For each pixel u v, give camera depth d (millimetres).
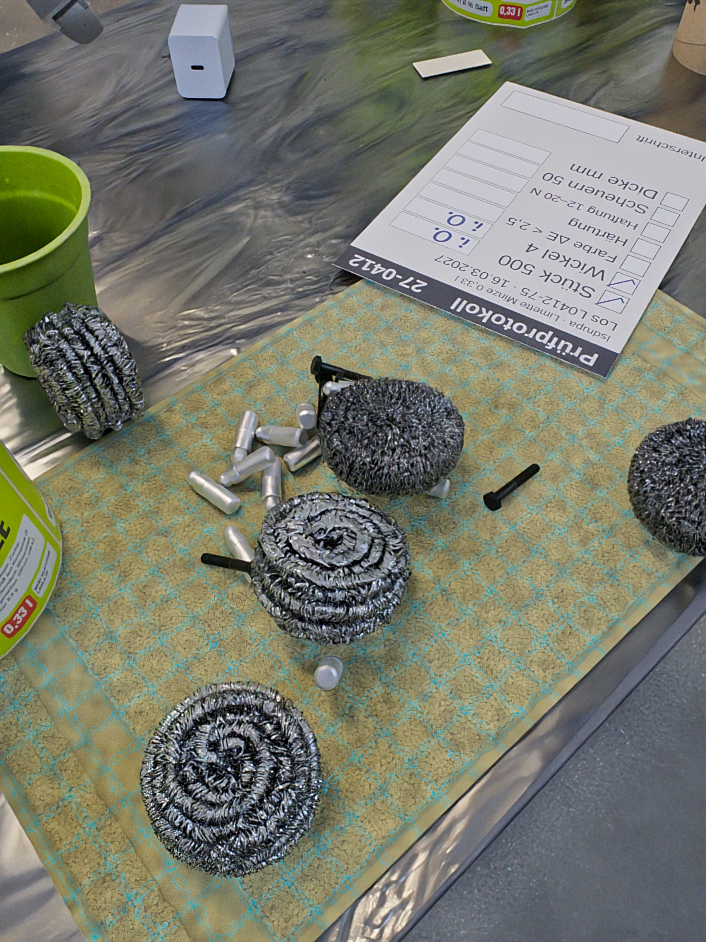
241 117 691
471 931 1069
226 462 475
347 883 346
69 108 703
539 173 630
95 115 696
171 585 429
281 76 727
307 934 335
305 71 732
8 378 522
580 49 747
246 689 356
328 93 710
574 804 1159
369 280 564
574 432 484
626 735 1214
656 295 551
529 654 404
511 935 1066
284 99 706
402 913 342
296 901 342
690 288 560
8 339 480
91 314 444
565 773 1184
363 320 541
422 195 613
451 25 776
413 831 357
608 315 536
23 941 339
